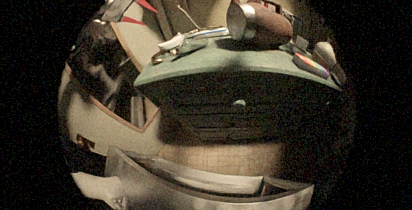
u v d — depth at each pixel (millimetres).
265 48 179
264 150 732
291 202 88
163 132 831
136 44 302
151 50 401
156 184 200
